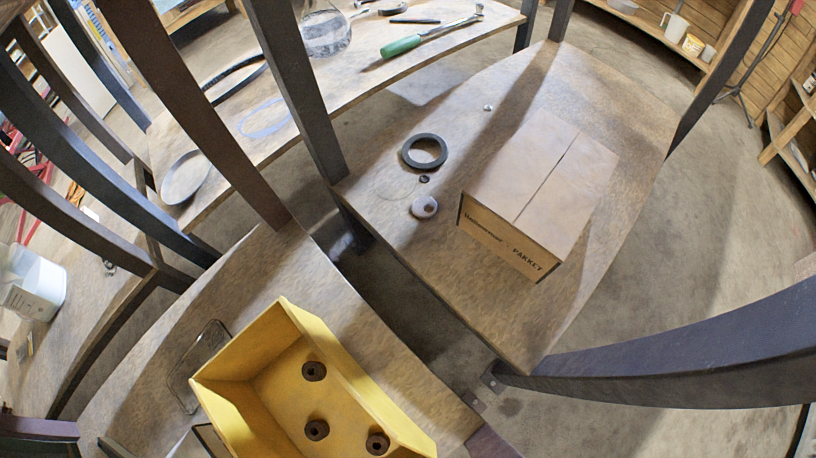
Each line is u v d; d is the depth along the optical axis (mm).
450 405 330
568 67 636
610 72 638
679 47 975
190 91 209
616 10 1110
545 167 369
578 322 616
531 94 578
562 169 367
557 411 530
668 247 683
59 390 280
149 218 347
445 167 490
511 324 373
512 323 373
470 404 549
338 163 453
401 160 501
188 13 1215
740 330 76
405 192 471
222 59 1281
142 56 148
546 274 357
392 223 447
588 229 430
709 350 91
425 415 325
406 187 475
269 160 492
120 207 292
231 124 536
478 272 407
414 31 665
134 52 139
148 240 462
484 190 355
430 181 478
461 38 640
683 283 631
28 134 118
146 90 1293
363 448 303
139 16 122
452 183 475
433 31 620
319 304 394
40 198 177
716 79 394
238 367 294
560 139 392
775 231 672
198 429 257
